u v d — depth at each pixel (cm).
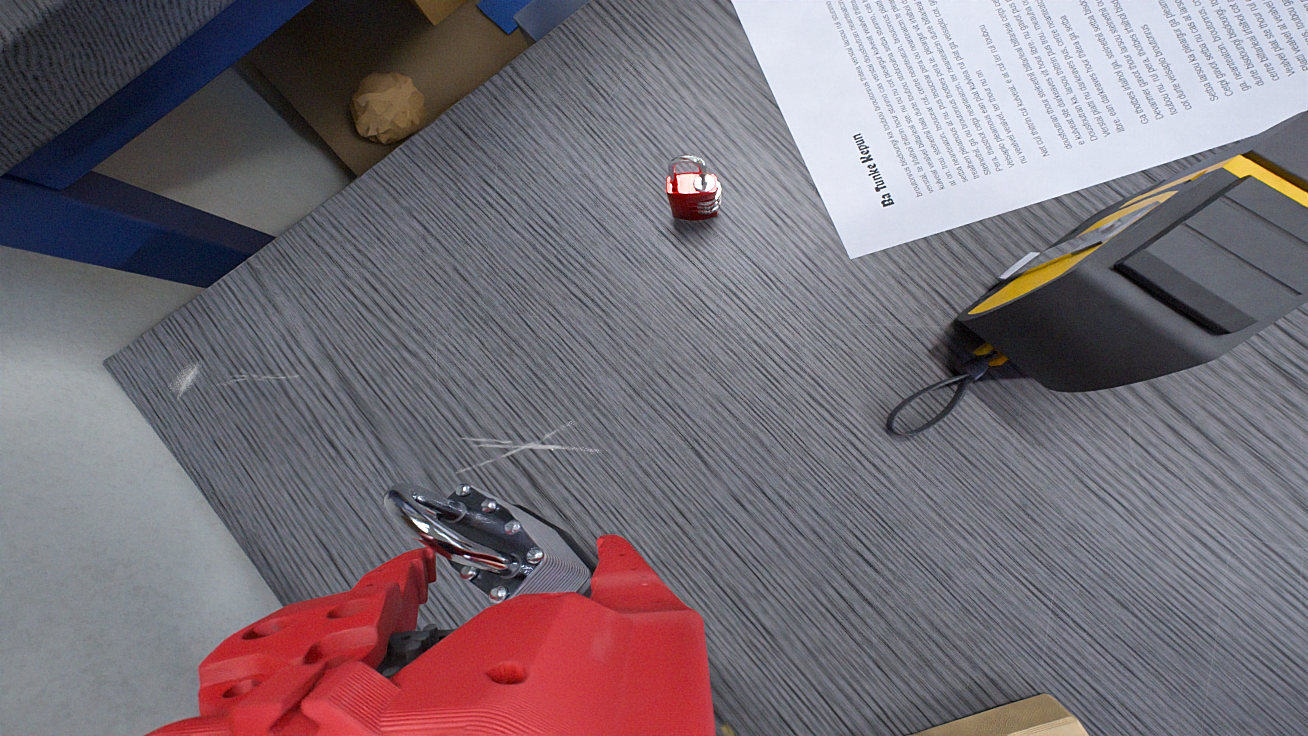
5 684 18.7
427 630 7.8
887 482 22.6
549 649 6.6
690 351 24.3
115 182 30.3
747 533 23.3
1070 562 21.3
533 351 25.4
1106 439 21.5
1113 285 15.2
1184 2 22.4
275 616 7.9
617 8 26.2
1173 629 20.7
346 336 27.0
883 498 22.5
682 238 24.7
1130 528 21.1
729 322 24.1
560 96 26.3
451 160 26.9
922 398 22.6
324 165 99.6
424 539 10.6
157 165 52.1
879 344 23.1
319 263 27.6
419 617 25.2
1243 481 20.7
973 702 21.5
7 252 31.6
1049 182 22.5
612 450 24.4
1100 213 21.3
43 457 24.5
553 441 24.9
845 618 22.4
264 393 27.4
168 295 38.7
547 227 25.8
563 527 24.5
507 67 26.8
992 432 22.1
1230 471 20.8
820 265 23.7
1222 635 20.5
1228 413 21.0
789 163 24.3
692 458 23.9
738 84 24.9
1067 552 21.4
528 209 26.0
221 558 27.0
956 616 21.8
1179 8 22.4
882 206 23.4
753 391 23.7
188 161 57.7
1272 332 21.0
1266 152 15.0
